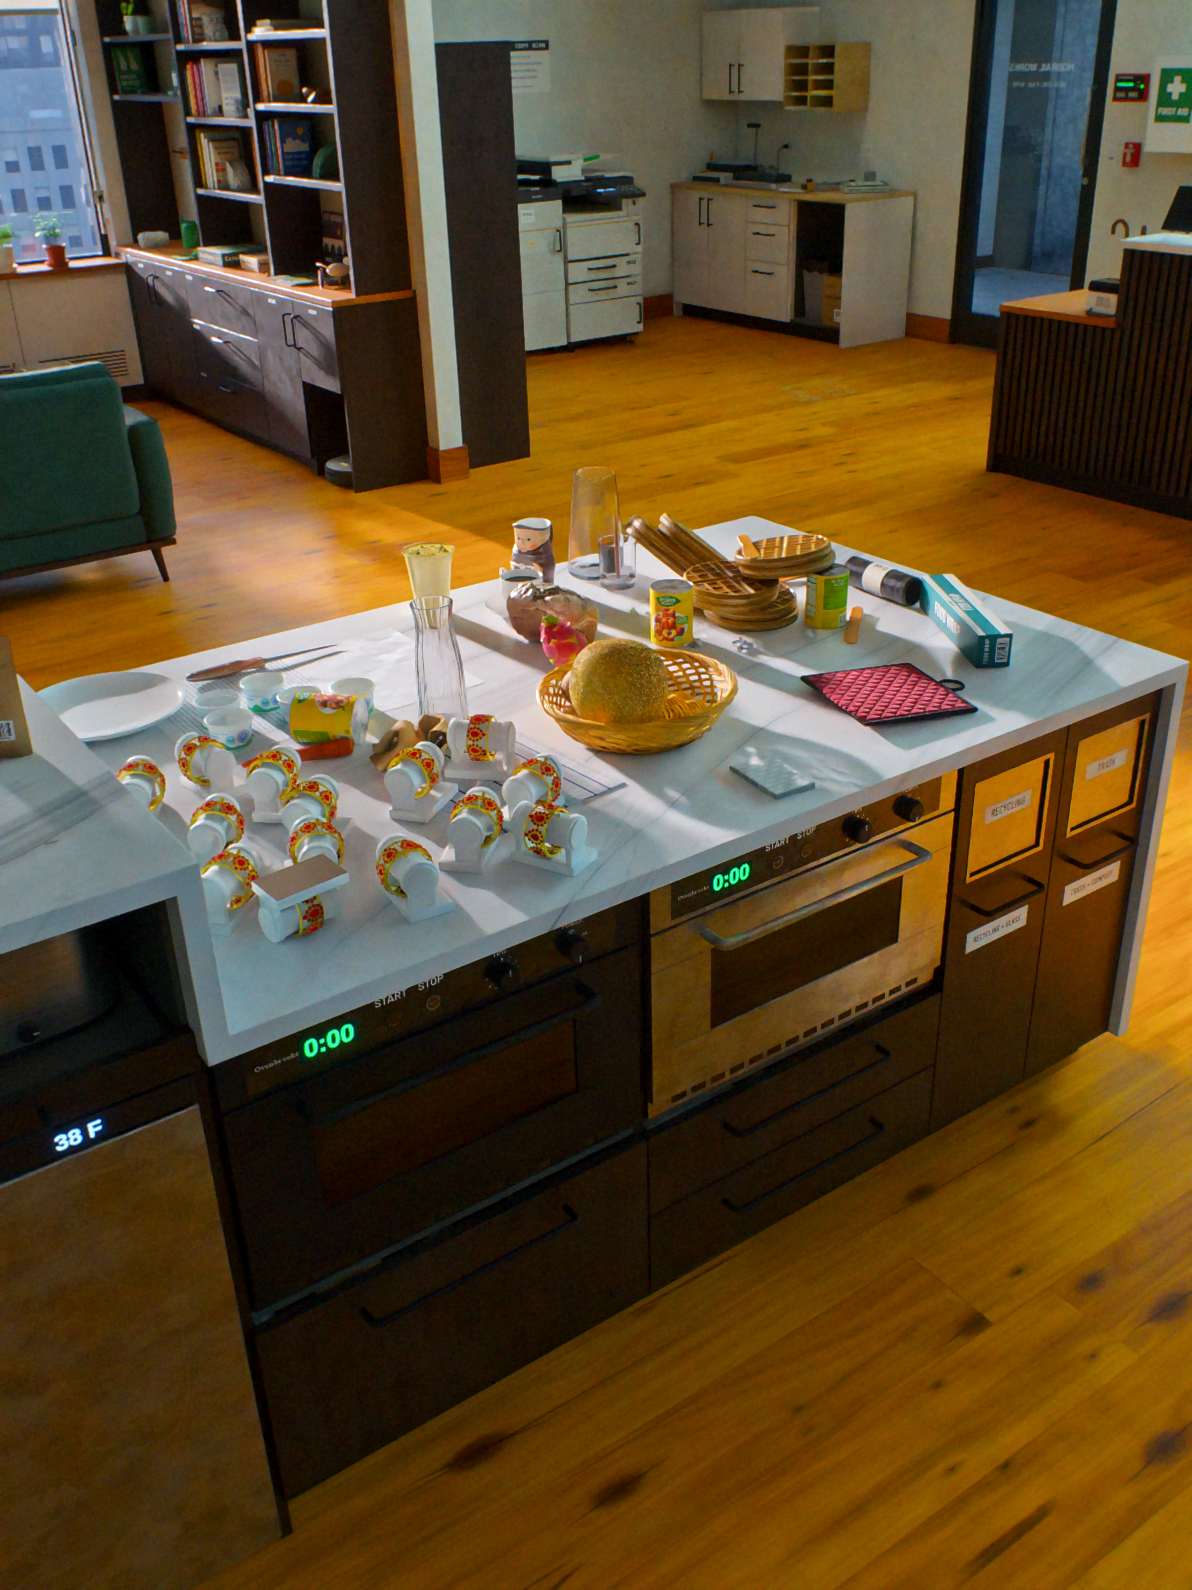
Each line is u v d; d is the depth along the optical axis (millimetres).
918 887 2293
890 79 9276
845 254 9210
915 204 9398
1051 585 5354
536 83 9495
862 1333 2305
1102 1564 1948
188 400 8086
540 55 9442
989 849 2377
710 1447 2127
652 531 2786
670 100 10120
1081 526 5972
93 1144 1591
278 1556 1992
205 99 7146
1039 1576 1936
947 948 2402
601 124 9880
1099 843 2557
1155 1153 2652
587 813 2048
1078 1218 2514
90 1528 1781
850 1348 2279
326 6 5865
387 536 6119
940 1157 2659
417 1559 1983
